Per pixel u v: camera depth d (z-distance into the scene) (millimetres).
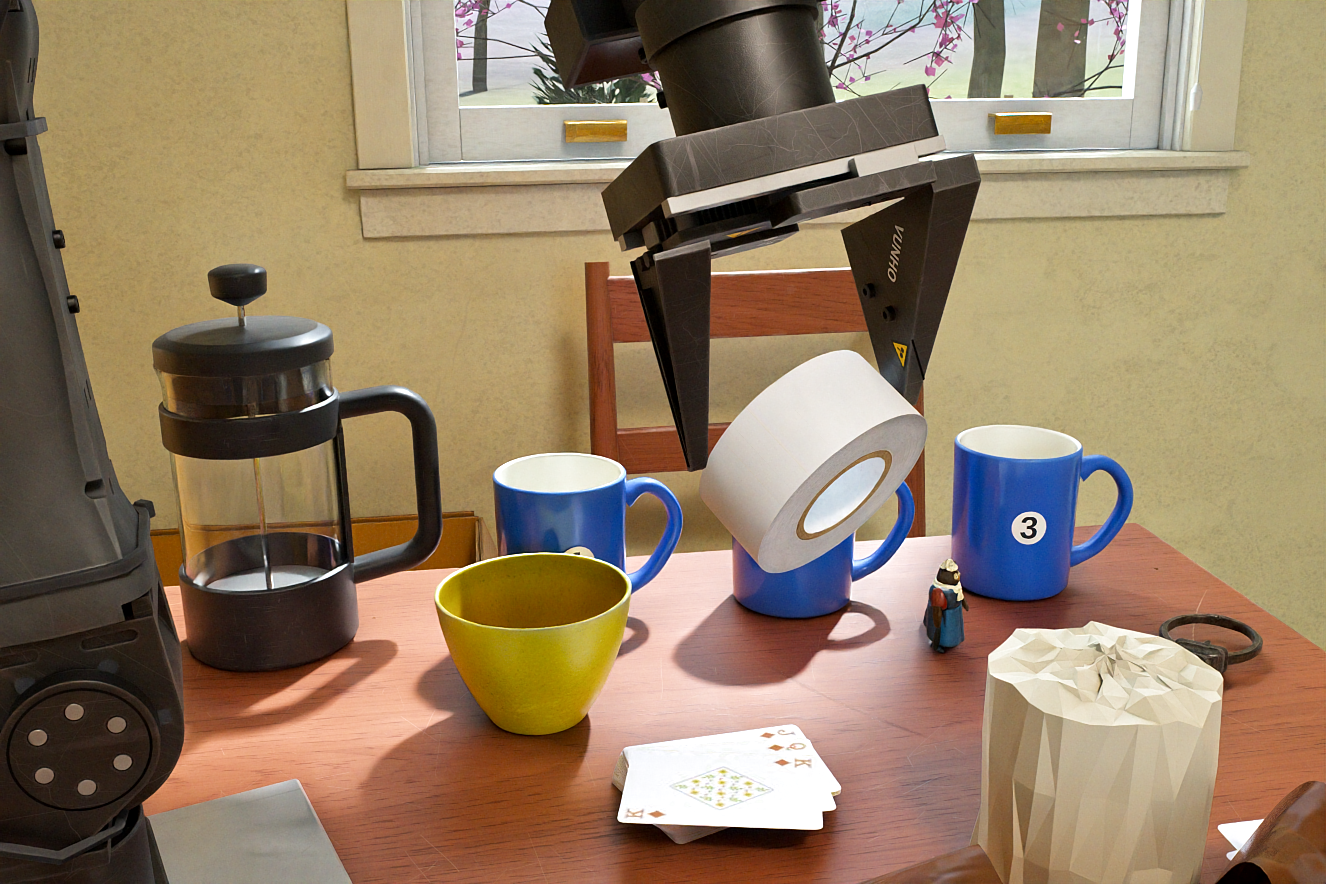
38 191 384
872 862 551
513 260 1478
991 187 1525
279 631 722
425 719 676
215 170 1401
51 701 398
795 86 420
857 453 453
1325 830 453
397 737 659
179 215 1409
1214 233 1598
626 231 451
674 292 410
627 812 559
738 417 456
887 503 1634
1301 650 740
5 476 386
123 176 1389
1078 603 810
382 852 562
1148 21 1541
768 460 448
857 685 708
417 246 1457
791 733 626
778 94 417
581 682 640
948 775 617
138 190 1395
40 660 402
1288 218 1607
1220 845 558
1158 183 1555
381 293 1466
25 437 386
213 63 1370
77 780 407
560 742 652
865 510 502
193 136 1388
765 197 427
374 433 1510
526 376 1518
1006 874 516
